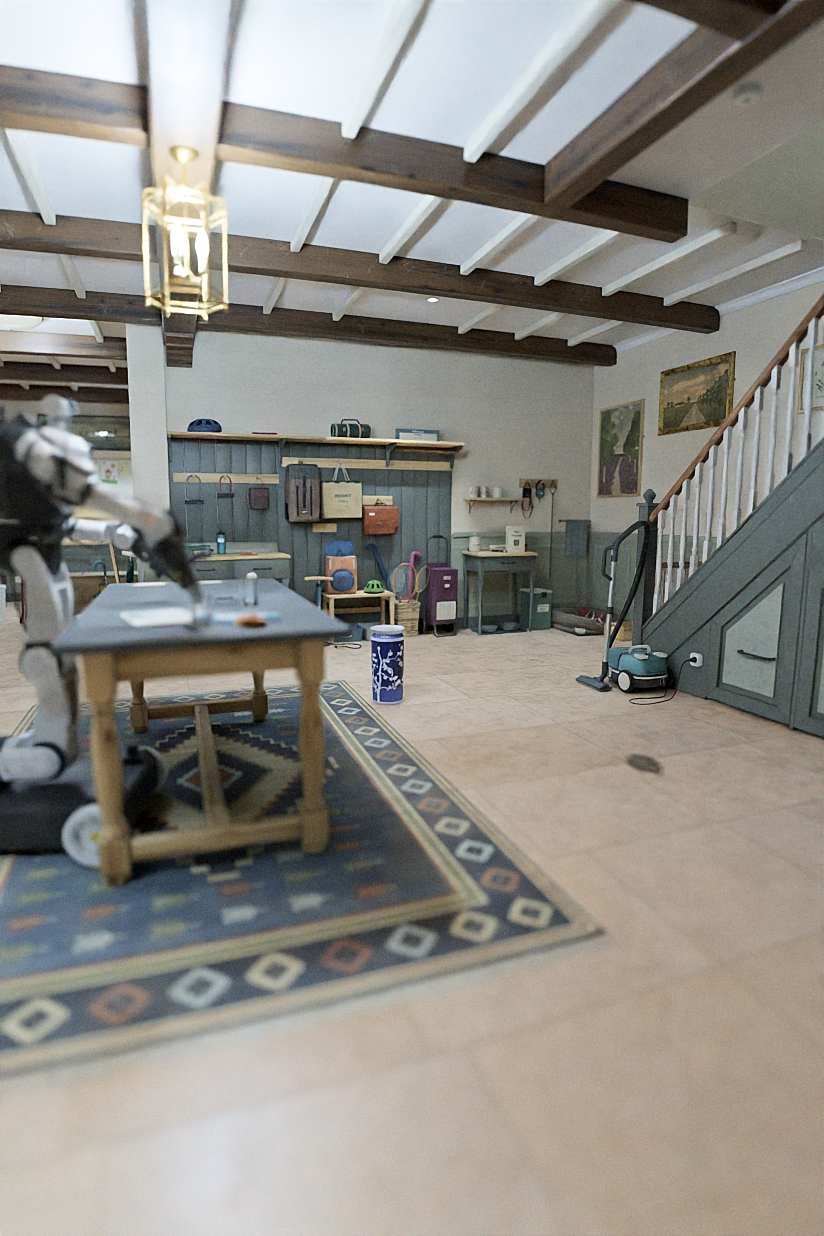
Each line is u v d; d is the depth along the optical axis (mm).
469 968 1578
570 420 6528
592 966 1584
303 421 5632
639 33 2083
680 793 2596
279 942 1671
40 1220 961
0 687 4171
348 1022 1405
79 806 2044
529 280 4388
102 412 8466
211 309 2558
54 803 2096
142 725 3282
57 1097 1192
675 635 4154
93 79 2295
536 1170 1064
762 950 1628
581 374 6497
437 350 5950
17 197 3193
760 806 2466
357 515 5777
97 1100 1190
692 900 1858
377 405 5834
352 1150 1102
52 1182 1025
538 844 2197
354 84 2380
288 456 5614
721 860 2076
